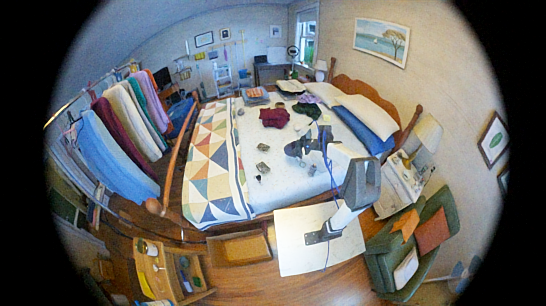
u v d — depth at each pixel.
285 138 0.932
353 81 1.207
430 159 0.493
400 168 0.690
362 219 1.008
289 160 0.798
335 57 1.365
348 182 0.279
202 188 0.636
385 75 0.779
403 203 0.603
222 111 1.193
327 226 0.409
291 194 0.688
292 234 0.522
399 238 0.377
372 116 0.773
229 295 0.530
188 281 0.447
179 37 1.355
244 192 0.639
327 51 1.447
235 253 0.851
